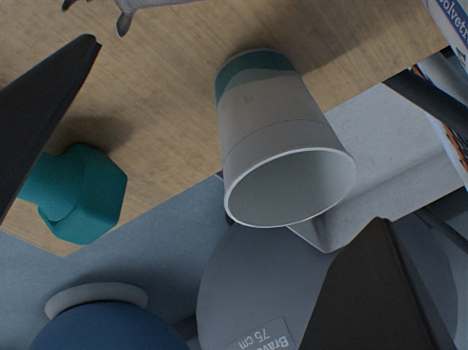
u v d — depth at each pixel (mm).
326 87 409
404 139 1353
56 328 2007
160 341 2013
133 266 2129
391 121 1286
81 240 388
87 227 377
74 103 367
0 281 2019
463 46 292
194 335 2551
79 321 2001
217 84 369
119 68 353
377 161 1401
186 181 460
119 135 401
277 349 1462
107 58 345
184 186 465
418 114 1287
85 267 2063
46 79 62
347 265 94
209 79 378
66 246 496
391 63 402
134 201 466
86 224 374
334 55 385
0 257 1896
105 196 376
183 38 346
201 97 390
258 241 1590
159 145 419
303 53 377
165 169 442
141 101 380
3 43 316
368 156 1375
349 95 421
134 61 351
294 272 1488
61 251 501
